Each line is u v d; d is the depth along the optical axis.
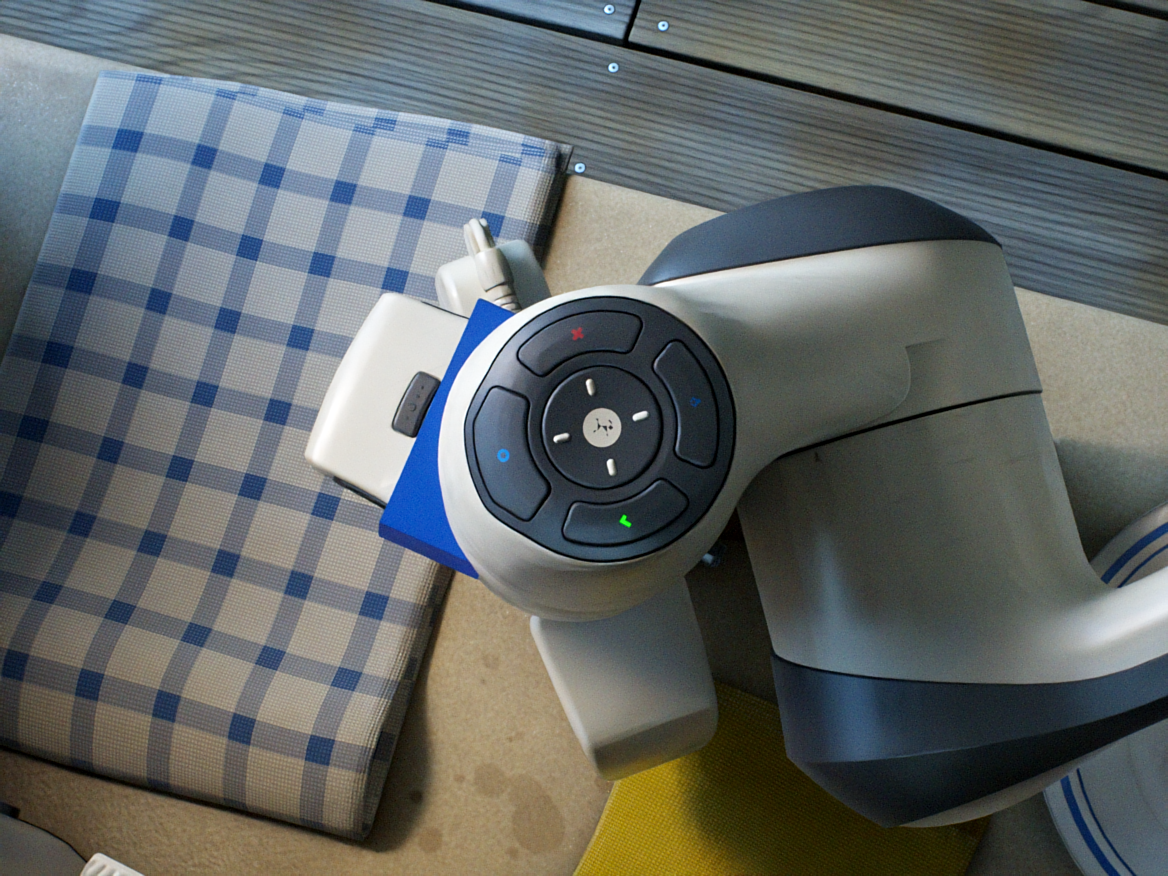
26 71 0.995
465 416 0.584
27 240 0.970
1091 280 1.827
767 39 1.919
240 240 0.954
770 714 0.873
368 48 1.948
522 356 0.576
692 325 0.576
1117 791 0.850
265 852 0.879
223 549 0.913
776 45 1.916
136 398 0.936
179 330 0.944
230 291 0.948
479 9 1.960
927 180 1.866
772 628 0.645
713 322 0.581
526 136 0.960
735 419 0.574
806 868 0.850
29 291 0.958
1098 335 0.915
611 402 0.573
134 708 0.877
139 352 0.942
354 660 0.888
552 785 0.878
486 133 0.962
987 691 0.602
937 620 0.605
